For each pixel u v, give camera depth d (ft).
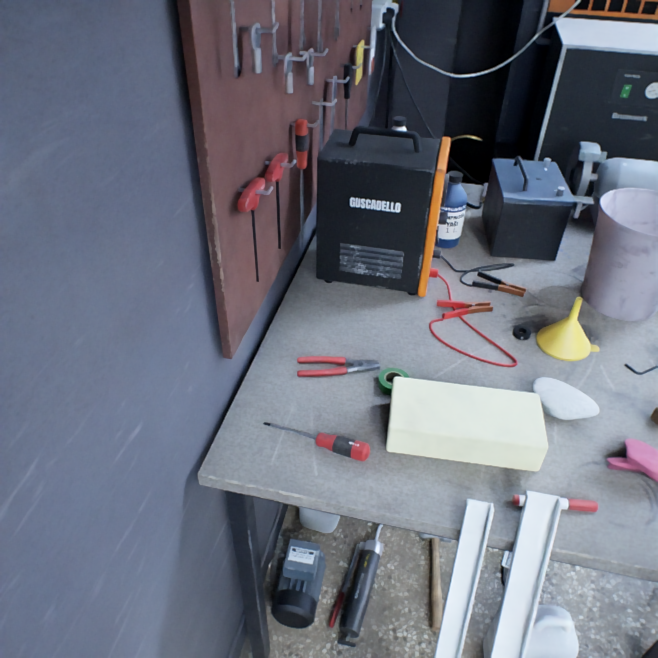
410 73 9.984
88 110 1.876
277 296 4.620
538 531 2.906
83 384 2.102
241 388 3.774
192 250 2.862
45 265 1.790
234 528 3.719
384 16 6.535
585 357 4.059
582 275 4.877
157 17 2.196
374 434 3.490
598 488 3.211
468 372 3.927
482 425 3.257
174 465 3.070
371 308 4.469
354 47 5.642
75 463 2.131
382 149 4.156
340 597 5.499
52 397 1.931
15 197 1.617
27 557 1.931
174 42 2.355
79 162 1.874
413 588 5.657
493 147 11.639
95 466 2.274
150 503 2.843
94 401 2.193
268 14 3.123
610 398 3.756
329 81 4.675
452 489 3.193
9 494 1.791
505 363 4.003
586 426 3.565
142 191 2.297
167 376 2.807
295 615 5.083
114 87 1.997
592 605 5.548
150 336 2.564
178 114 2.490
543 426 3.261
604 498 3.161
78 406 2.092
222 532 4.146
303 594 5.158
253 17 2.916
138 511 2.723
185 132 2.582
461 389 3.477
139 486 2.692
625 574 2.915
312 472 3.267
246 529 3.692
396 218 4.184
